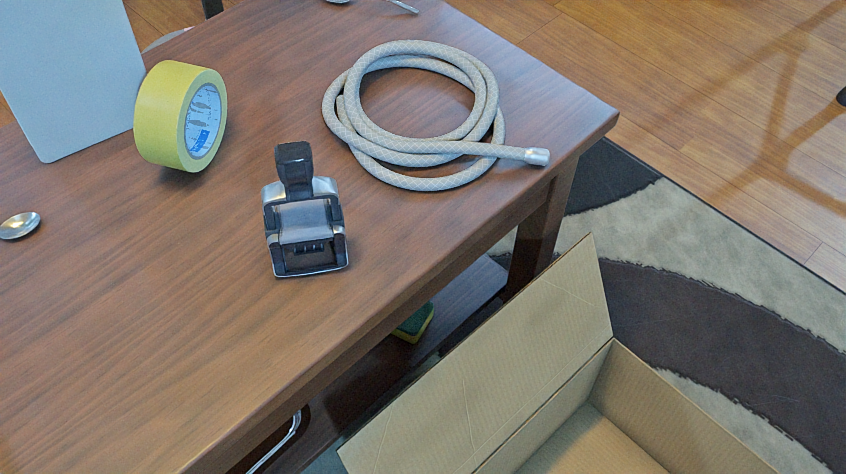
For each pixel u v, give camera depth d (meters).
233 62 0.954
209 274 0.766
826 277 1.467
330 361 0.734
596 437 1.250
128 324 0.729
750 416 1.284
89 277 0.760
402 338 1.166
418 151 0.849
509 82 0.946
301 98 0.919
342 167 0.855
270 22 1.002
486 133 0.893
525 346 0.995
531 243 1.102
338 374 0.852
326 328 0.733
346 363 0.850
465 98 0.927
